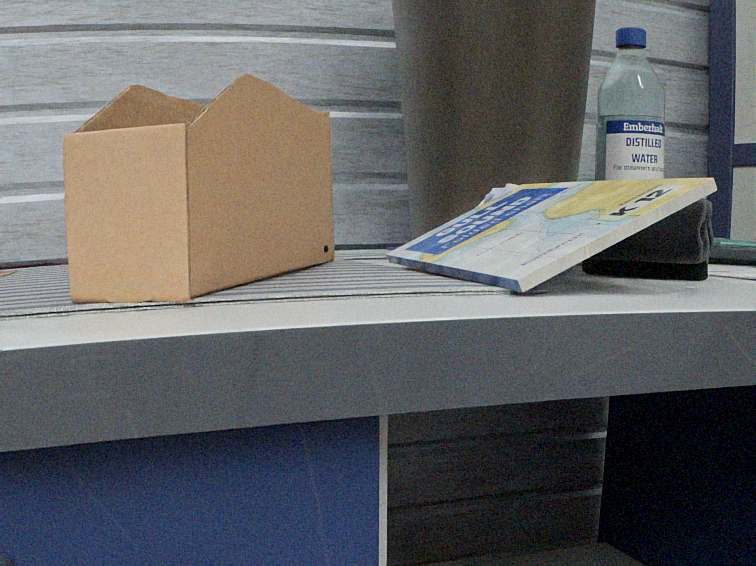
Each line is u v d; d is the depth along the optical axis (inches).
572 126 30.31
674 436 40.34
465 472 45.12
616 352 13.44
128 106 16.62
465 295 15.98
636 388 13.75
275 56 36.26
